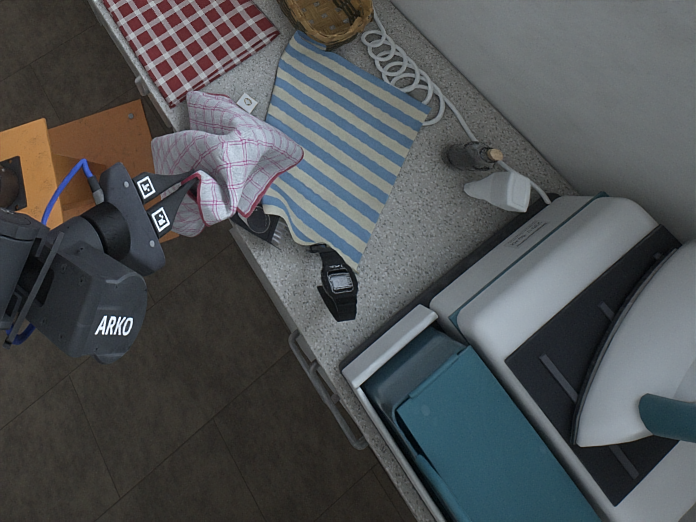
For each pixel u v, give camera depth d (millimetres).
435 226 701
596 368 505
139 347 1411
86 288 341
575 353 519
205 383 1375
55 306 349
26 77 1730
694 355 465
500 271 595
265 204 676
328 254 619
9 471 1328
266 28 817
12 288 354
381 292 673
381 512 1266
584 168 683
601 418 474
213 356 1396
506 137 743
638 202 638
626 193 646
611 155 632
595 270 549
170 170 698
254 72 795
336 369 644
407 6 811
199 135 626
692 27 470
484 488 496
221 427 1339
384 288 675
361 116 760
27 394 1386
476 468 502
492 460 504
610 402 477
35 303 362
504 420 515
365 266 685
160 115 1577
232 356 1394
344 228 702
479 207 708
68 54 1756
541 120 700
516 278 564
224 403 1357
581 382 510
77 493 1305
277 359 1388
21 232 353
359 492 1282
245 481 1299
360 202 712
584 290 540
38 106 1687
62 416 1364
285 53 791
